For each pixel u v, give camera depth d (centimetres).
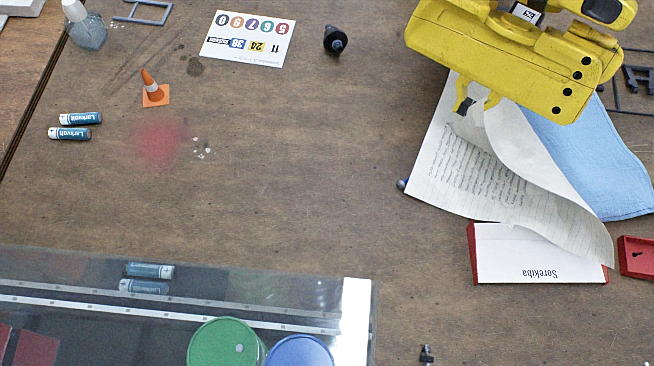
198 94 63.4
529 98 48.0
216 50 66.7
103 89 63.8
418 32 50.4
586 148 59.2
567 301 50.8
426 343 48.9
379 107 62.4
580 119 60.8
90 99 63.0
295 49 66.9
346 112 62.0
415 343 48.9
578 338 49.1
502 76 48.3
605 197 54.0
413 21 49.9
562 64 45.0
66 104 62.7
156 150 59.4
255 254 53.3
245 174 57.9
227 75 64.8
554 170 51.9
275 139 60.1
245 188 57.0
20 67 68.1
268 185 57.2
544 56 45.7
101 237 54.2
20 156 59.1
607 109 61.2
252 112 62.0
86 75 64.9
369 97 63.1
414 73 64.9
